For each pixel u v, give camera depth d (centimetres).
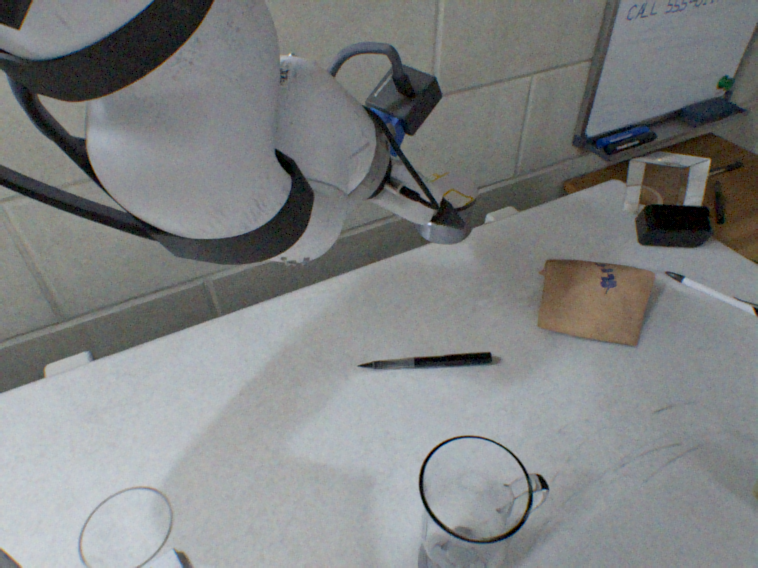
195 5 20.5
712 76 115.6
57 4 17.1
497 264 78.2
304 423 58.8
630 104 108.0
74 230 70.8
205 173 22.9
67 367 66.4
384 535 50.0
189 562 48.3
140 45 19.4
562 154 109.0
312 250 32.7
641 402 60.7
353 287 74.7
